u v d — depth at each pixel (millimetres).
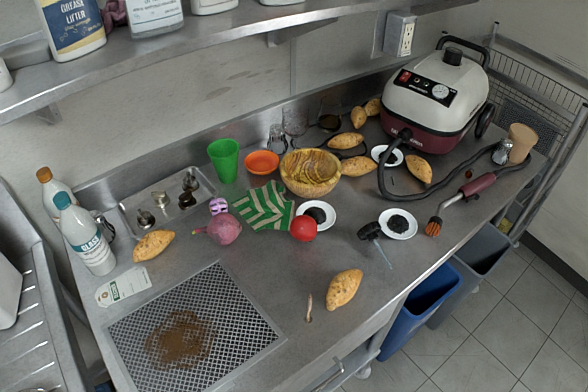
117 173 831
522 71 1516
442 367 1477
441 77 920
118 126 783
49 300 672
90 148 766
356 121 1107
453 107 885
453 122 899
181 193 914
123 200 858
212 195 875
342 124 1151
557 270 1813
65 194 595
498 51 1447
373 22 1085
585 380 1374
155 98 802
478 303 1699
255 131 1045
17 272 688
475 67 987
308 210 858
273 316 693
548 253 1828
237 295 716
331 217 865
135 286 724
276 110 1045
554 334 1557
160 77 776
